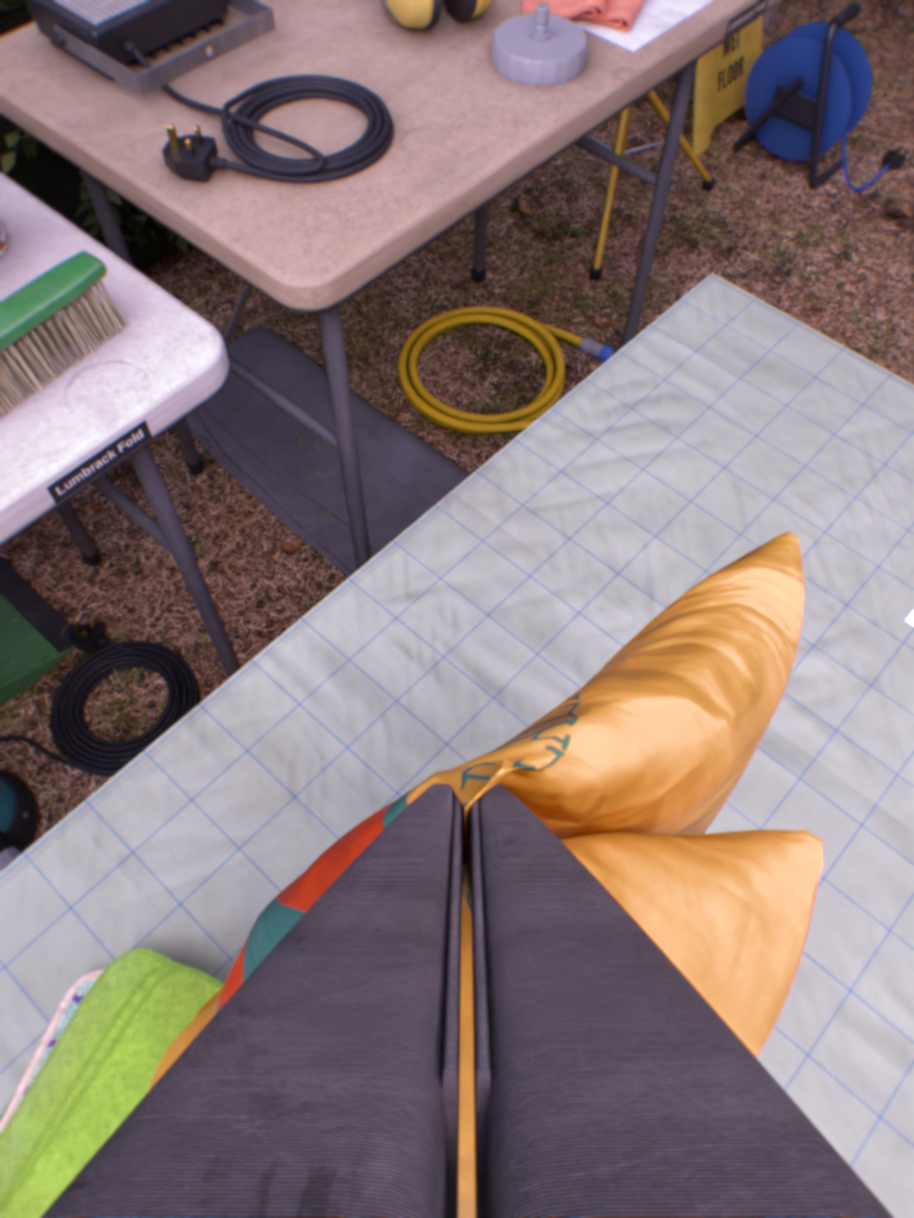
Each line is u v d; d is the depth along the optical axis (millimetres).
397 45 1058
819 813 629
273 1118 70
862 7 2594
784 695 675
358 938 100
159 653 1463
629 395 828
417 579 723
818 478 782
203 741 650
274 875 602
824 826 625
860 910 596
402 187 920
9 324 726
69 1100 498
